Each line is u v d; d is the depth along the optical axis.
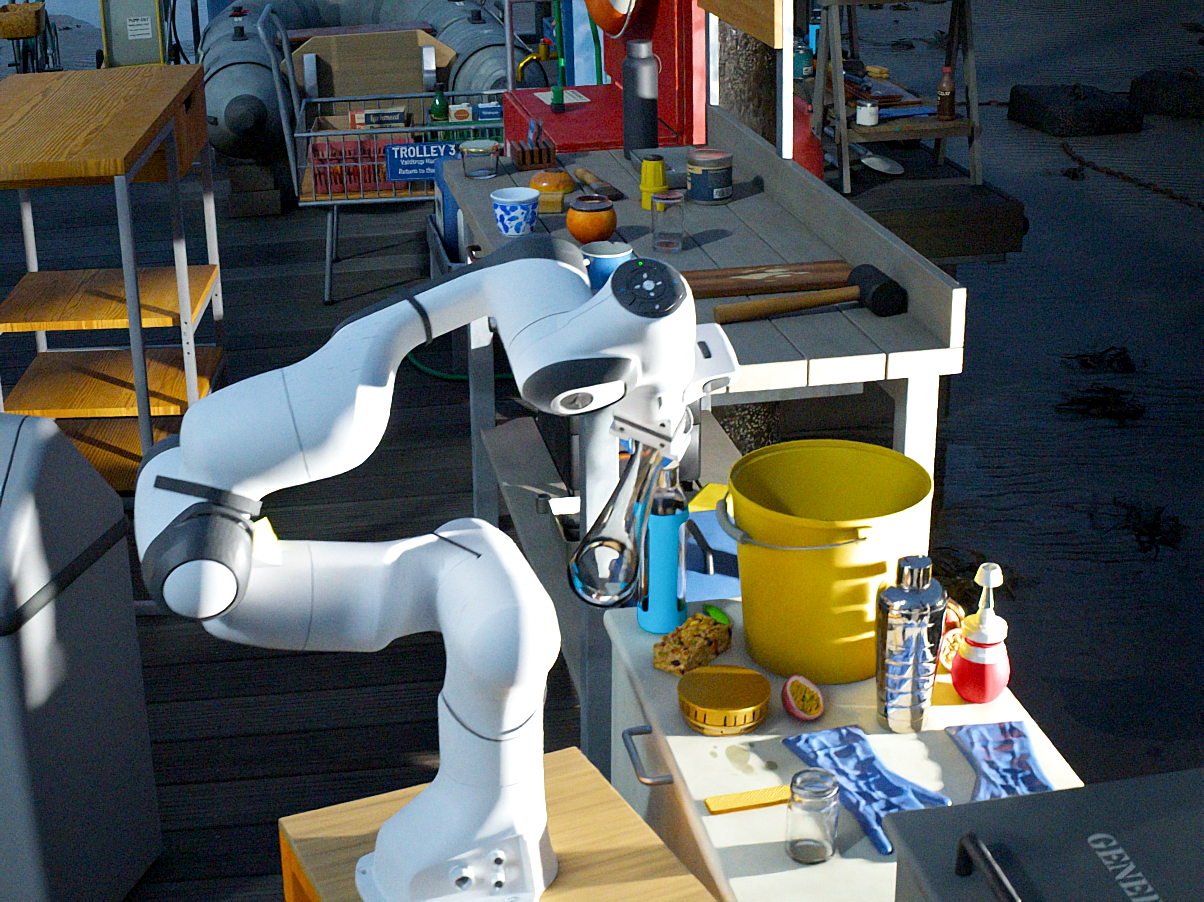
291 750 3.232
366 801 2.094
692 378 1.727
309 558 1.771
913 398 2.577
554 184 3.492
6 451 2.501
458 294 1.716
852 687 2.273
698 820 2.025
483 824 1.860
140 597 3.864
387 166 5.563
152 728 3.335
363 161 5.606
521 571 1.792
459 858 1.859
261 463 1.651
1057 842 1.599
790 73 3.239
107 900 2.749
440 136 5.532
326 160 5.607
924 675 2.119
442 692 1.851
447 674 1.811
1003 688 2.190
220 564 1.646
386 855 1.895
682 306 1.623
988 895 1.536
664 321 1.615
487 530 1.879
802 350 2.565
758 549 2.266
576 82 4.989
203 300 4.323
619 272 1.638
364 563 1.778
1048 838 1.606
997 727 2.131
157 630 3.714
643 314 1.613
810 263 2.910
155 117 3.805
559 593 3.181
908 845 1.623
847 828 1.978
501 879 1.863
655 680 2.336
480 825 1.860
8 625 2.429
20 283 4.514
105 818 2.727
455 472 4.400
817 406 6.940
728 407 5.287
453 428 4.675
